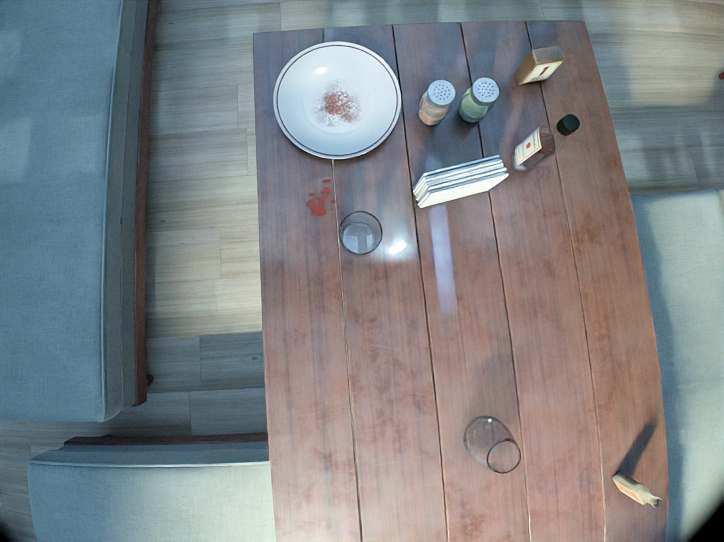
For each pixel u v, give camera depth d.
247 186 1.615
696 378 1.092
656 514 0.712
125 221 1.315
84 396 1.058
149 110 1.538
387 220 0.833
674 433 1.051
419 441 0.745
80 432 1.404
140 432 1.413
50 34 1.286
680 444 1.039
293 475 0.728
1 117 1.214
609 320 0.798
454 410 0.758
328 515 0.714
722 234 1.182
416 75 0.903
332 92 0.884
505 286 0.809
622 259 0.825
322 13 1.788
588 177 0.861
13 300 1.090
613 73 1.759
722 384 1.088
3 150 1.185
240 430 1.425
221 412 1.437
